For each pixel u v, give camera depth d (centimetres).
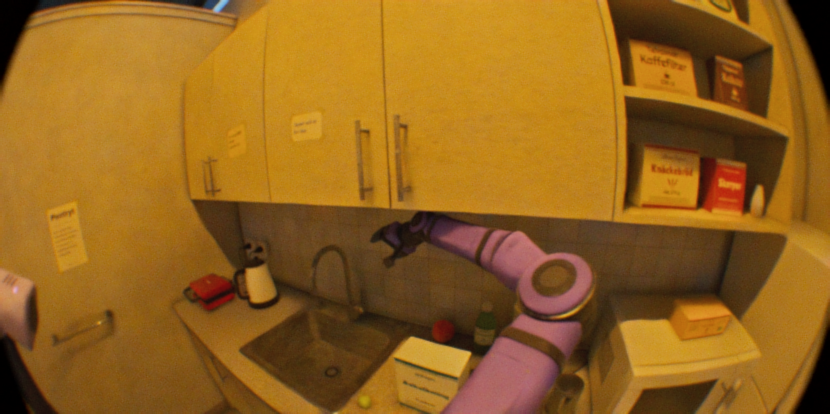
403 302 104.1
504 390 23.0
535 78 39.6
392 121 53.5
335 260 115.7
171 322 102.4
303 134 65.3
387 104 53.1
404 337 95.1
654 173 37.7
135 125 80.1
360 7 50.1
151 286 93.5
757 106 20.5
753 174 27.7
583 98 36.7
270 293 116.2
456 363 55.6
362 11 50.1
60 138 36.7
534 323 27.9
